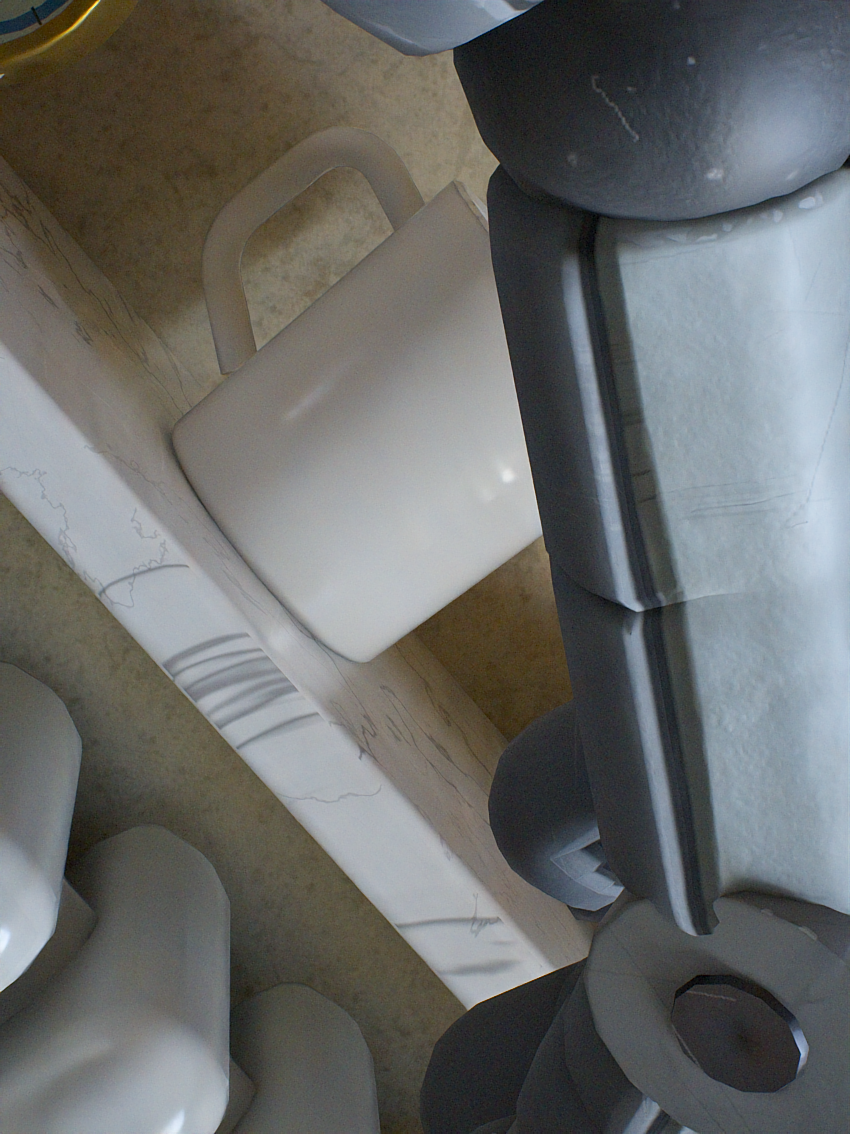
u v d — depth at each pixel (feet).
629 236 0.402
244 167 2.618
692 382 0.414
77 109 2.596
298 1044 2.530
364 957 2.834
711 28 0.382
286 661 2.147
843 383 0.421
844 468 0.428
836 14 0.389
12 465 2.077
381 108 2.611
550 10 0.387
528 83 0.395
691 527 0.428
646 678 0.439
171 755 2.767
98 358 2.328
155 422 2.349
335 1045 2.565
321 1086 2.466
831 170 0.405
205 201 2.625
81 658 2.735
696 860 0.456
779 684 0.440
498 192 0.421
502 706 2.772
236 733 2.142
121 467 2.119
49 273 2.399
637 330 0.409
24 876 2.185
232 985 2.835
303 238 2.639
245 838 2.794
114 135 2.604
